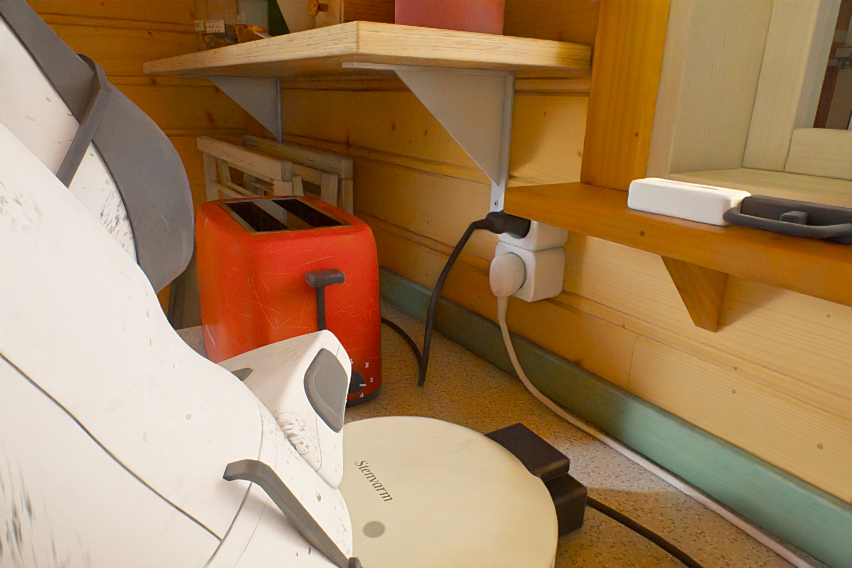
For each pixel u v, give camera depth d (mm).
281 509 130
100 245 114
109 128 191
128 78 1220
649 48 478
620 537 445
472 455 402
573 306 618
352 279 568
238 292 536
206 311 658
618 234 431
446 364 725
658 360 537
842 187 443
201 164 1348
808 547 429
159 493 112
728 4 481
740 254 356
